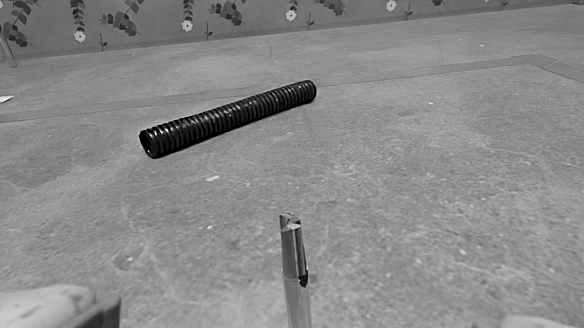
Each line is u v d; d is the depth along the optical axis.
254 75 0.371
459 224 0.149
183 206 0.176
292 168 0.200
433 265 0.131
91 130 0.273
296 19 0.567
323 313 0.117
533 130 0.217
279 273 0.133
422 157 0.199
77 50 0.553
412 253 0.137
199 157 0.220
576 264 0.126
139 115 0.294
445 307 0.115
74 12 0.529
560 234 0.140
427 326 0.110
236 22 0.559
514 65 0.332
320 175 0.191
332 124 0.248
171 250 0.149
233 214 0.167
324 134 0.235
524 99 0.260
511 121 0.230
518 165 0.184
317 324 0.114
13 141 0.266
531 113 0.238
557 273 0.124
